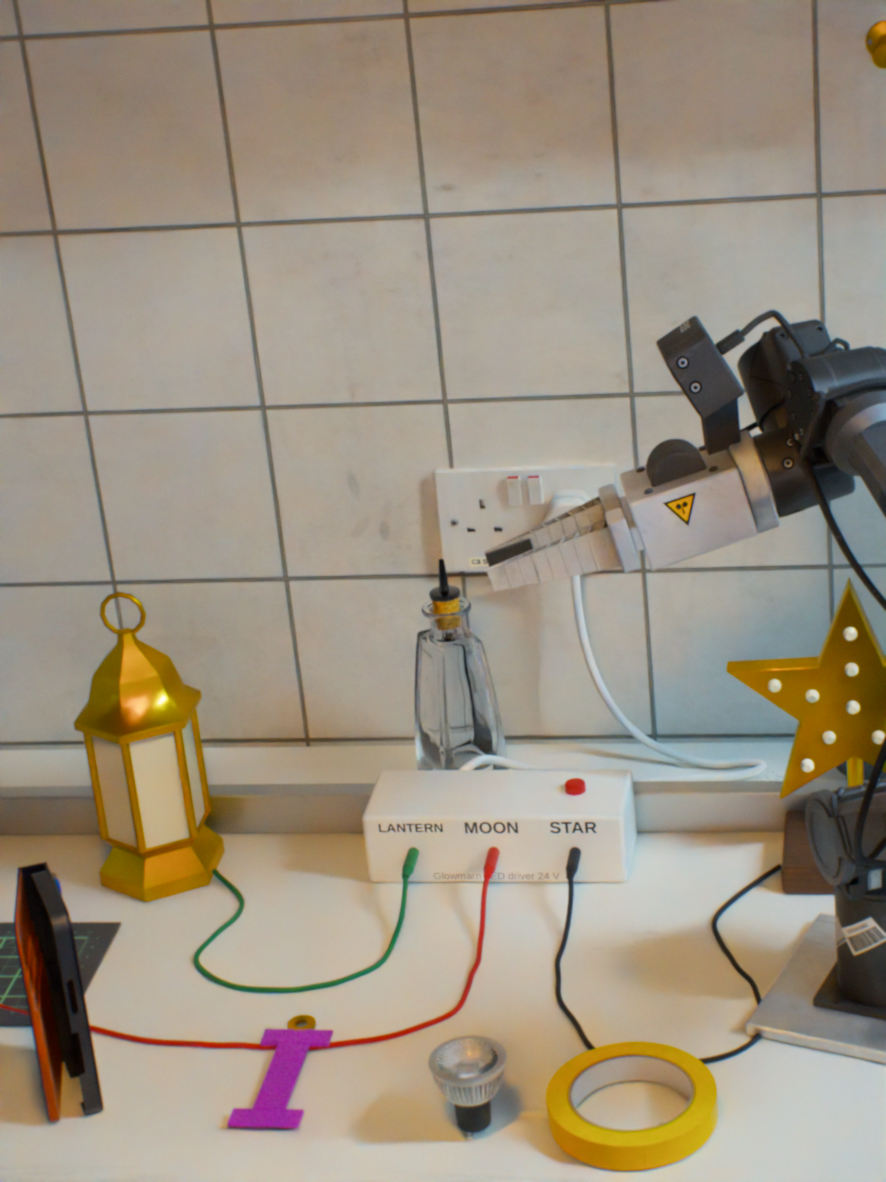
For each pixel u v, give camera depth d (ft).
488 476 6.476
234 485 6.631
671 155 6.075
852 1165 5.004
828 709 5.852
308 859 6.316
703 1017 5.516
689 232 6.148
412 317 6.353
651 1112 5.219
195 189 6.302
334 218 6.276
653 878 6.073
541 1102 5.286
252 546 6.699
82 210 6.374
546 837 6.039
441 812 6.080
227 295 6.408
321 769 6.755
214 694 6.909
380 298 6.345
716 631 6.588
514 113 6.092
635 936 5.842
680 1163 5.057
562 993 5.653
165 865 6.208
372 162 6.200
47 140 6.311
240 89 6.176
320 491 6.599
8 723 7.053
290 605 6.756
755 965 5.685
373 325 6.379
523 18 5.993
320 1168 5.153
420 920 5.996
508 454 6.470
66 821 6.535
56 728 7.036
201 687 6.907
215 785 6.483
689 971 5.687
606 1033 5.494
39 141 6.315
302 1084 5.428
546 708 6.765
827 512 4.917
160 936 6.045
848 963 5.420
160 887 6.197
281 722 6.913
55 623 6.894
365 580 6.688
